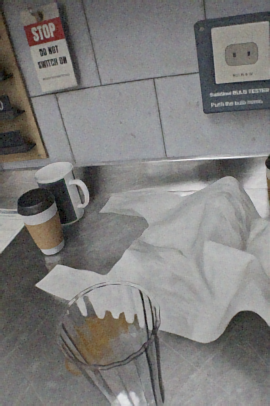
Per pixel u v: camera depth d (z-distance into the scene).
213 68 0.505
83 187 0.611
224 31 0.462
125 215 0.643
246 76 0.490
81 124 0.672
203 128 0.616
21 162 0.763
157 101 0.609
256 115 0.578
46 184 0.602
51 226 0.547
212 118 0.601
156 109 0.617
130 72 0.589
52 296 0.495
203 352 0.373
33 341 0.428
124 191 0.714
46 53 0.572
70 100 0.648
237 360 0.356
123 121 0.646
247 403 0.313
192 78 0.569
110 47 0.572
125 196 0.703
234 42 0.467
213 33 0.468
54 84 0.603
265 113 0.572
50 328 0.443
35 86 0.647
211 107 0.540
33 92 0.656
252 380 0.332
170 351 0.382
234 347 0.370
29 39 0.564
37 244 0.568
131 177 0.690
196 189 0.669
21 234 0.656
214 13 0.502
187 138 0.635
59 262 0.560
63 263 0.556
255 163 0.607
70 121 0.674
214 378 0.343
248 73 0.487
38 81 0.640
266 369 0.339
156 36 0.544
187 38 0.534
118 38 0.560
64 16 0.558
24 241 0.633
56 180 0.599
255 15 0.450
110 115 0.646
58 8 0.552
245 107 0.526
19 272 0.556
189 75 0.568
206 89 0.526
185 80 0.574
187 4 0.504
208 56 0.496
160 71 0.576
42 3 0.553
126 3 0.524
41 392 0.363
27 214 0.521
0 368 0.399
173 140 0.644
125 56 0.575
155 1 0.513
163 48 0.552
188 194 0.664
